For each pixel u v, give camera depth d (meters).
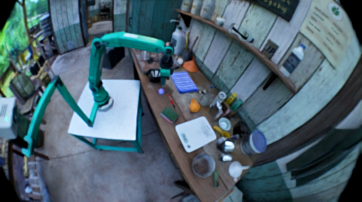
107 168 0.917
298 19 0.205
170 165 1.150
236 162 0.527
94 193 0.651
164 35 1.251
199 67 1.089
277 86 0.473
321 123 0.209
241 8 0.487
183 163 0.495
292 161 0.360
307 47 0.230
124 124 0.704
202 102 0.793
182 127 0.609
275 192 0.439
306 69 0.276
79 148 0.918
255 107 0.649
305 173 0.214
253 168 0.697
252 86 0.639
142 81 0.789
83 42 2.182
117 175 0.906
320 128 0.213
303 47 0.218
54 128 0.877
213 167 0.467
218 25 0.601
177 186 0.918
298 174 0.279
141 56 0.999
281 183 0.412
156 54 1.077
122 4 2.002
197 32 0.951
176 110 0.696
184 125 0.620
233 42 0.666
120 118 0.723
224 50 0.762
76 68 1.719
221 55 0.804
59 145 0.790
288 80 0.334
